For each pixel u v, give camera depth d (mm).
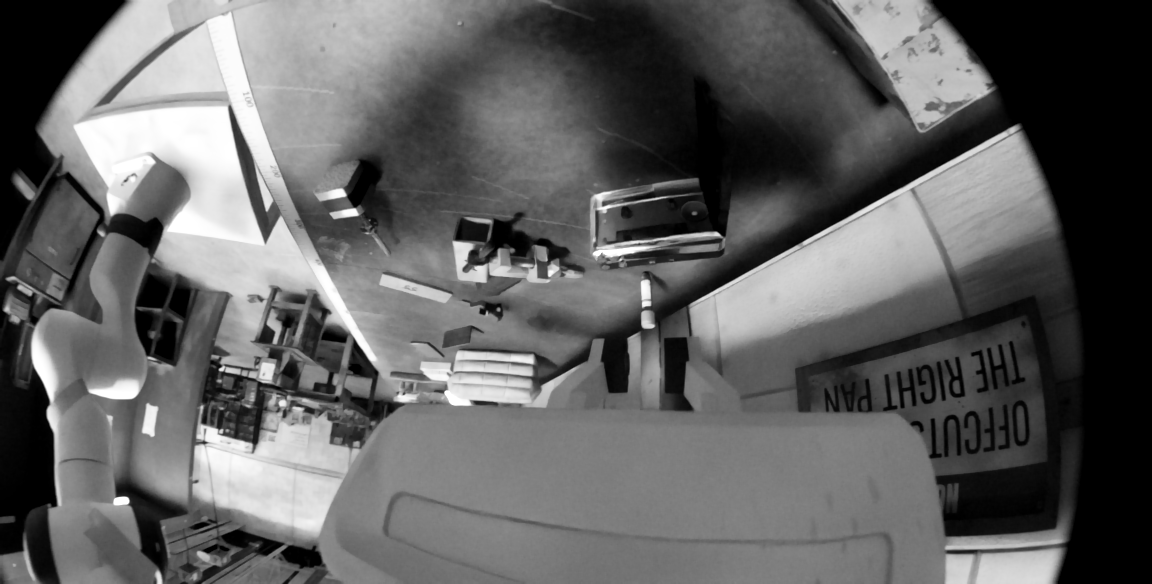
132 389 236
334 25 83
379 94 154
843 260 252
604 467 79
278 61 94
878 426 53
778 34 62
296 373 2454
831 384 256
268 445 8165
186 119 135
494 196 280
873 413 57
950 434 104
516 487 83
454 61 134
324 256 384
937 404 122
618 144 201
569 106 172
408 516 89
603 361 120
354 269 425
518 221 317
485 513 82
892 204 159
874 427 54
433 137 205
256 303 2446
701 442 74
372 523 86
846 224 237
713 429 75
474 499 84
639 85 142
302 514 8185
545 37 115
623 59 124
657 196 234
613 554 65
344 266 415
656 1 75
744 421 74
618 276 402
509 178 255
